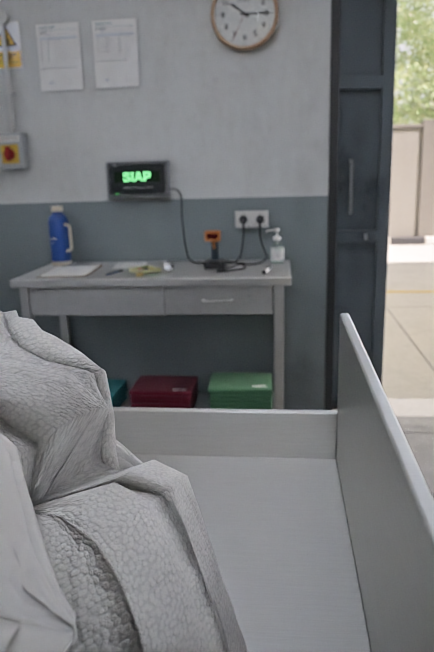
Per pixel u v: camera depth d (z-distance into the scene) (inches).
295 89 104.45
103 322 119.83
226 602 15.44
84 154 111.46
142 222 113.64
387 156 114.47
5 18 105.17
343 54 111.88
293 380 118.65
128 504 13.79
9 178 114.22
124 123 109.18
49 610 9.79
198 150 109.02
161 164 108.01
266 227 111.33
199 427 33.11
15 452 12.34
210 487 30.11
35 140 111.76
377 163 116.38
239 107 106.27
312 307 114.36
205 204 111.45
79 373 16.10
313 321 115.06
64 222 111.04
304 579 23.05
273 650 19.61
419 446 112.40
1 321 17.70
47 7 105.28
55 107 109.76
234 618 15.61
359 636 20.08
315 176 107.97
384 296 121.63
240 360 118.77
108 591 12.20
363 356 23.69
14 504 10.93
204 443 33.33
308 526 26.53
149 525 13.21
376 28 110.07
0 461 11.29
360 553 22.53
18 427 15.04
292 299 114.38
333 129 105.14
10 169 110.76
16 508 10.92
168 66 105.74
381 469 17.89
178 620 12.01
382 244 118.94
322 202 109.02
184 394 106.65
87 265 110.97
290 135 106.58
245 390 105.20
